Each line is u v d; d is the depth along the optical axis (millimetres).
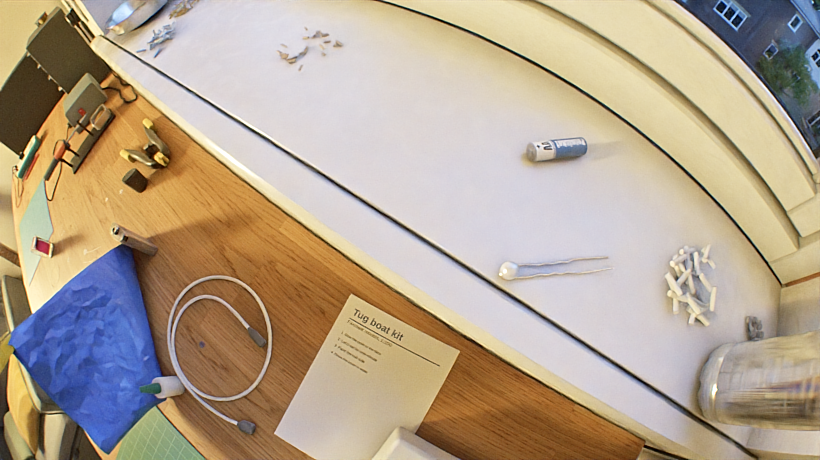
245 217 397
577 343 177
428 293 184
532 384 338
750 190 168
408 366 344
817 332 62
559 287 186
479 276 193
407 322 361
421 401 331
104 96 477
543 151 202
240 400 321
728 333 172
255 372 334
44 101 465
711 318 177
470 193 205
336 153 212
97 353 240
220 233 389
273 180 205
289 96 230
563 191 207
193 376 325
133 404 255
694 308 167
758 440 120
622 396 162
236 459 293
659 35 152
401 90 232
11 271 587
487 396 334
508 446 313
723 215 209
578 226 199
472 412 328
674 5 130
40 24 255
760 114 124
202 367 330
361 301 366
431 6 254
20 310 547
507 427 321
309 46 251
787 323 155
